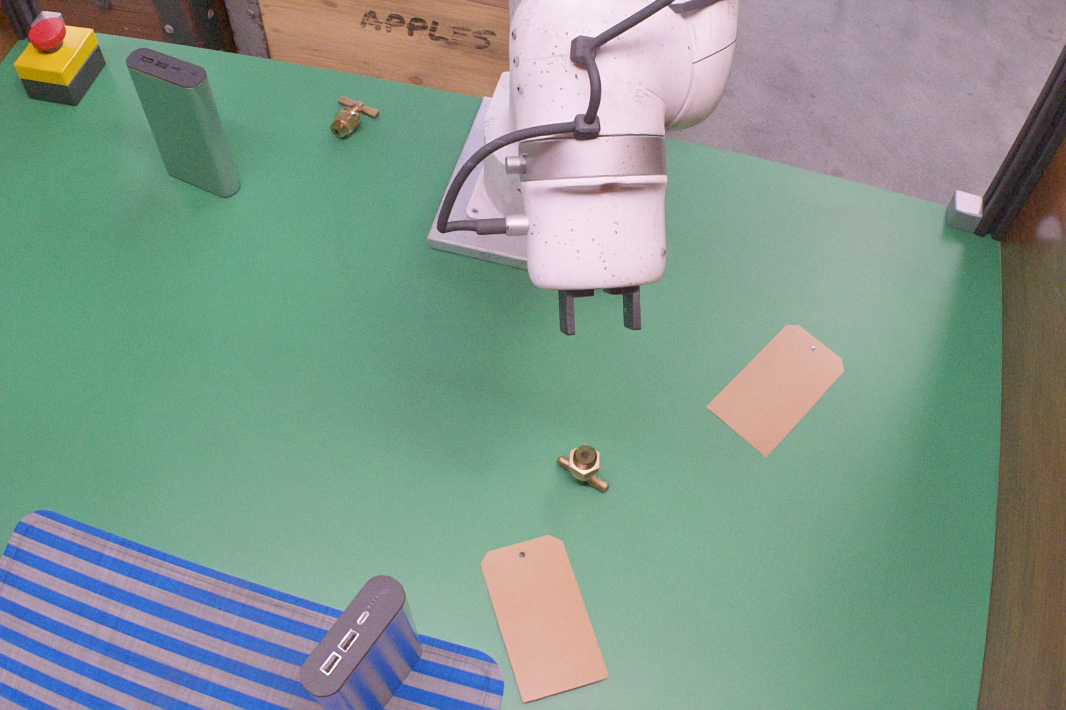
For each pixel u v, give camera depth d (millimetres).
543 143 491
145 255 886
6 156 956
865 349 830
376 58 1743
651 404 805
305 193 922
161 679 679
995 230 884
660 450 783
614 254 500
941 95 2039
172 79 798
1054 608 585
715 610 712
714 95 520
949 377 815
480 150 483
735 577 726
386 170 936
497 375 820
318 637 699
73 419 796
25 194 928
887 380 814
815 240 892
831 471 771
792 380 814
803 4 2188
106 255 886
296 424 796
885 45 2121
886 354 828
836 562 730
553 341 836
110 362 826
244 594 716
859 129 1977
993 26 2177
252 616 707
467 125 966
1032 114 777
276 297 861
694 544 740
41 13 1038
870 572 724
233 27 1780
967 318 847
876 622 702
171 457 779
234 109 982
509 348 833
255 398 808
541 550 738
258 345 835
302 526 749
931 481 763
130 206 917
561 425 795
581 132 472
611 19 474
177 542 741
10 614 700
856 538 739
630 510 756
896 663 684
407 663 660
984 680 665
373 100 985
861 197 920
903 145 1956
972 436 784
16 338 839
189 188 927
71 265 881
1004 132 1985
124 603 709
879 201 918
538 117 491
